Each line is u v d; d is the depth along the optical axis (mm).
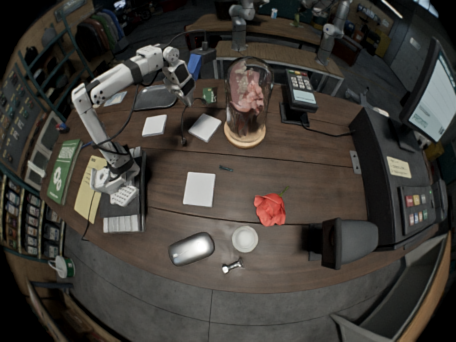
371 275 901
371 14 2341
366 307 732
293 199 357
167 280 992
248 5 814
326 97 523
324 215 337
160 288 952
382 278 846
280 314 869
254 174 385
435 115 138
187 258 281
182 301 918
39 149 636
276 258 300
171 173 385
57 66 625
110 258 1005
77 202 330
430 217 174
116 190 292
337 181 375
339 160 403
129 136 439
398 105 2144
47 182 348
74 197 337
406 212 200
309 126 448
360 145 392
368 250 148
